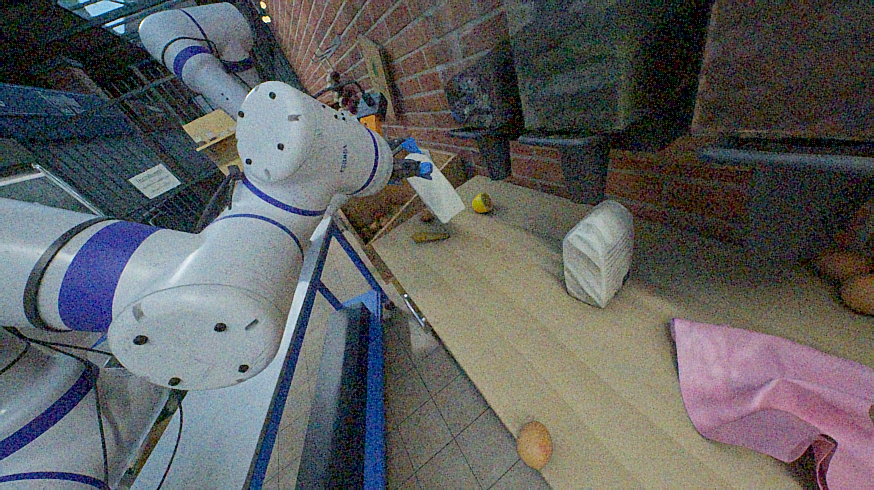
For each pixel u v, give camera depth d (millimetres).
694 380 358
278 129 252
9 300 166
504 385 447
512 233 733
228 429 621
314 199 307
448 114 1061
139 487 595
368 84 1621
